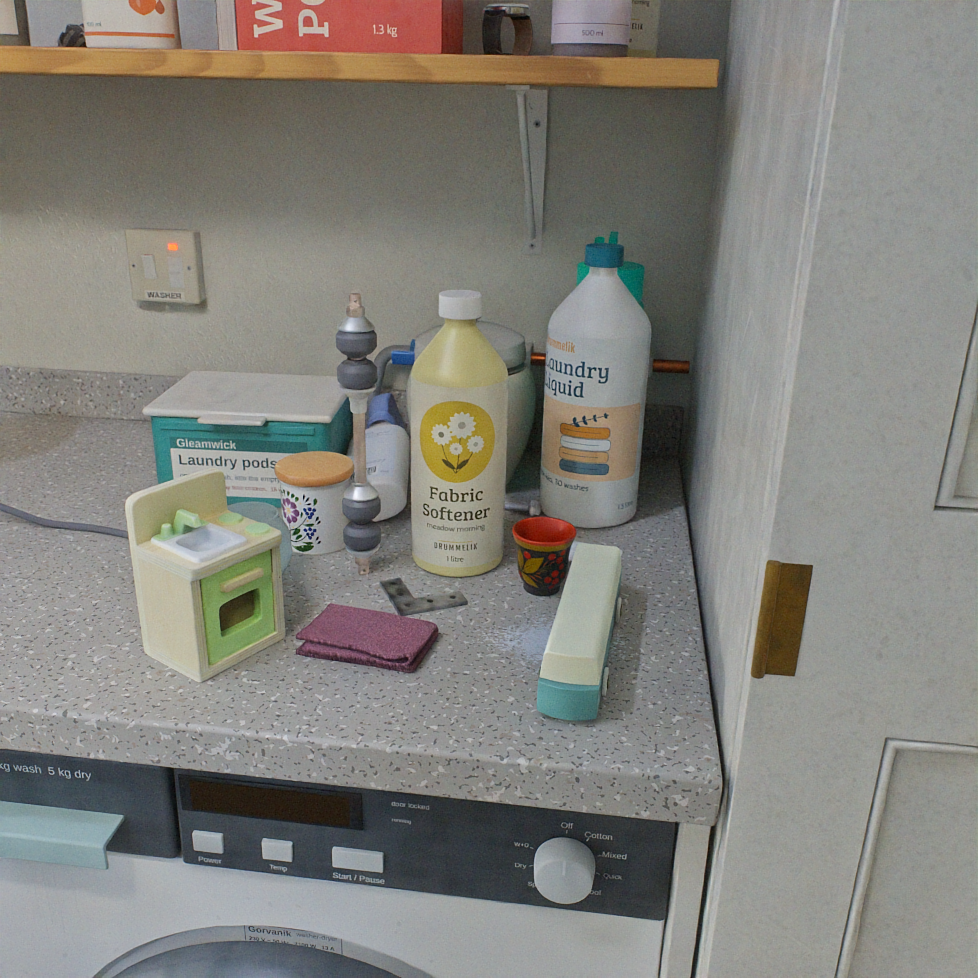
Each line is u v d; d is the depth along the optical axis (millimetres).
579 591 742
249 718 670
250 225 1156
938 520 535
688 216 1085
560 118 1065
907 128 465
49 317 1235
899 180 474
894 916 648
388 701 692
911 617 558
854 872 630
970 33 447
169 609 702
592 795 636
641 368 926
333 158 1114
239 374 1087
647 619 808
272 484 990
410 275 1152
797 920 650
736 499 683
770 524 552
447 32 865
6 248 1208
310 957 779
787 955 663
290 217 1146
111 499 1017
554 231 1111
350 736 654
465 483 833
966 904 637
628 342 904
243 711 678
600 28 826
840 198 481
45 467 1097
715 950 670
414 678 720
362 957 807
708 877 689
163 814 759
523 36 997
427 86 1072
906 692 577
